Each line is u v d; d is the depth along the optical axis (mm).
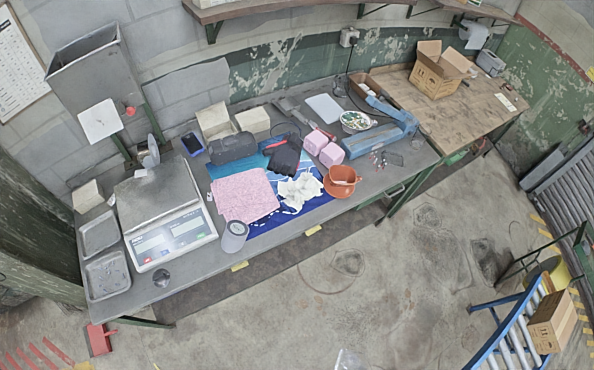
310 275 1662
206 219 876
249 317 1550
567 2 592
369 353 1417
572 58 858
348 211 1639
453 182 1972
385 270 1656
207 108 1023
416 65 1230
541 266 1213
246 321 1539
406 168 1038
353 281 1633
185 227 861
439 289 1569
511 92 1439
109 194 1009
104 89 573
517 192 1923
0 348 1323
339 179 986
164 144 1105
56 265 949
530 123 1624
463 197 1901
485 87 1413
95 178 1052
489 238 1718
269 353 1448
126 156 1043
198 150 1072
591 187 1099
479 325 1415
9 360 1290
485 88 1406
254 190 957
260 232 919
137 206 850
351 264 1685
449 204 1872
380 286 1608
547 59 1118
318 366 1401
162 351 1447
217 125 1086
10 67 472
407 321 1490
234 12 562
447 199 1894
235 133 1062
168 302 1402
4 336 1379
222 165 1052
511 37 1360
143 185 888
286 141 1038
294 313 1556
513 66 1518
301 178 1012
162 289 832
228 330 1515
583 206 1229
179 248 850
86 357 1392
